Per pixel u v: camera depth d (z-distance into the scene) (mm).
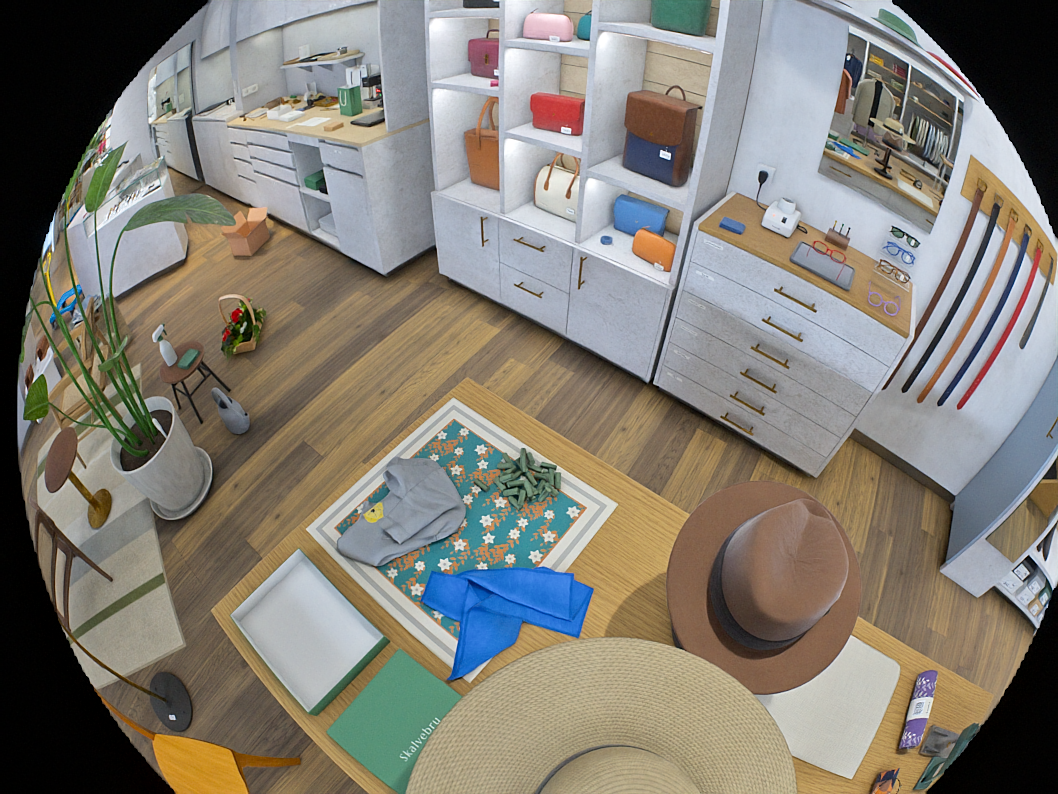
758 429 2031
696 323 1907
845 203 1563
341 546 803
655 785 294
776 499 651
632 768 307
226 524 1769
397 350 2460
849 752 575
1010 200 954
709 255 1674
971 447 1704
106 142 2477
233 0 1991
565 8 1651
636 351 2220
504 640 728
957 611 1556
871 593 1674
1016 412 1416
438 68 1881
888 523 1889
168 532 1699
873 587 1691
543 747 388
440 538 834
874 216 1509
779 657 505
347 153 2237
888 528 1872
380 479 920
